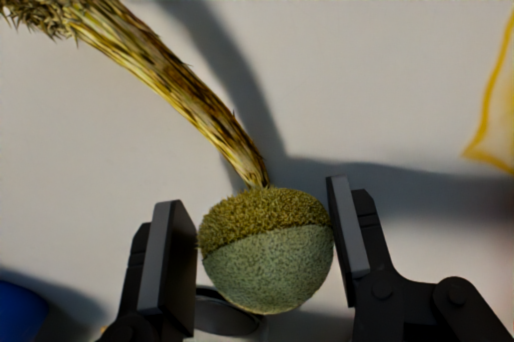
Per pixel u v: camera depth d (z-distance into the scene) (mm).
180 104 89
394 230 153
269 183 125
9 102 109
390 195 138
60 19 66
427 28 94
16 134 118
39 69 101
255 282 106
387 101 110
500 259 167
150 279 90
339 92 108
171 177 133
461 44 97
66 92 106
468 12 91
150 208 146
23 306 193
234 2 89
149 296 87
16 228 158
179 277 100
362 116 114
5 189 139
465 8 90
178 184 135
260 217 108
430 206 142
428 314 96
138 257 98
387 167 129
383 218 148
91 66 100
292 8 90
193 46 97
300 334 230
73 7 67
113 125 115
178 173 131
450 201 140
